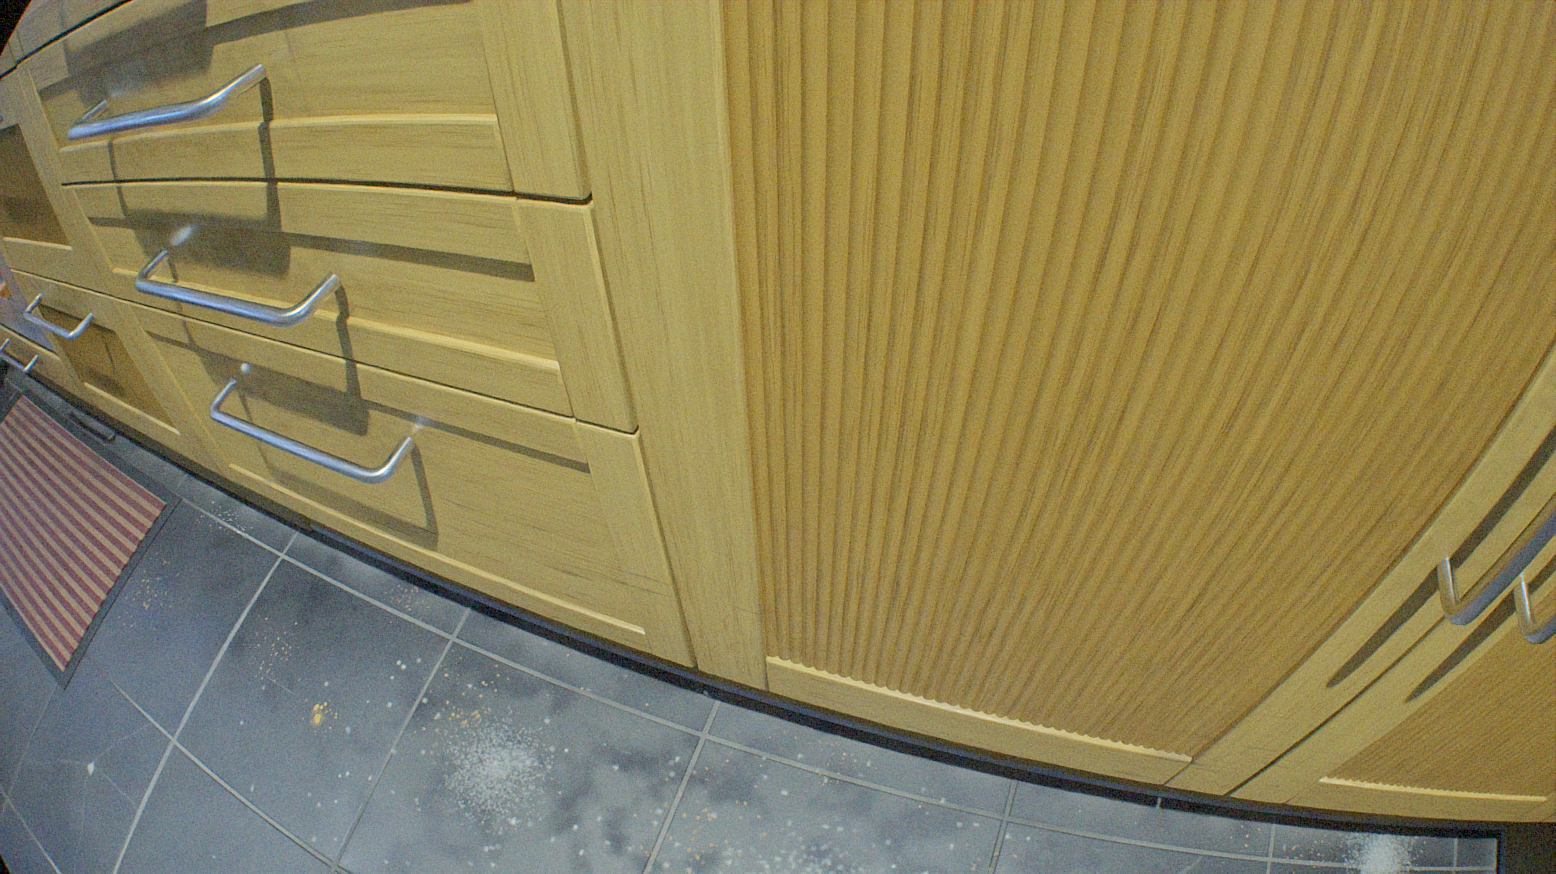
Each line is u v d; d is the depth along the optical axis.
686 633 0.575
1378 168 0.182
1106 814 0.689
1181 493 0.315
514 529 0.548
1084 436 0.312
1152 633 0.399
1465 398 0.223
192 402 0.632
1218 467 0.297
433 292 0.377
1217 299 0.244
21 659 0.729
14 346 0.878
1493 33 0.128
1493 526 0.250
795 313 0.315
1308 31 0.163
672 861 0.673
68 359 0.742
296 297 0.424
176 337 0.528
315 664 0.789
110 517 0.908
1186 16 0.178
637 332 0.345
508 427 0.439
